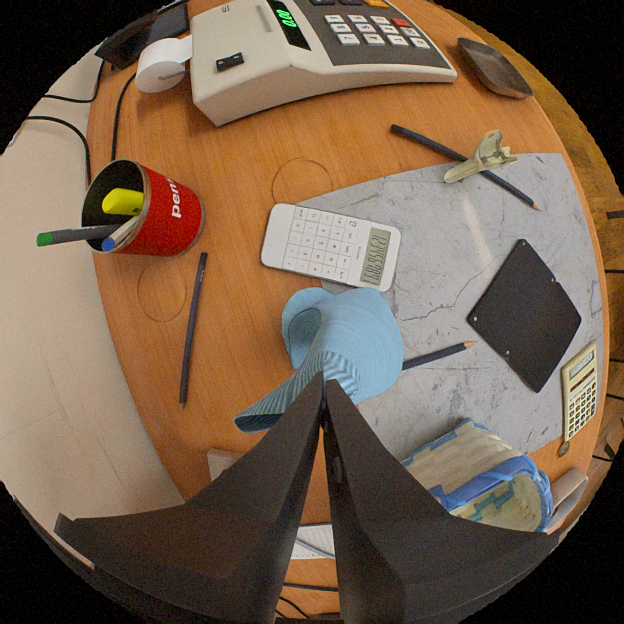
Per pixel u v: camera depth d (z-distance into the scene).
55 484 0.170
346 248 0.248
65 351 0.253
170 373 0.305
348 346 0.109
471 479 0.160
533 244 0.226
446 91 0.219
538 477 0.134
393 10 0.177
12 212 0.179
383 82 0.219
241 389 0.293
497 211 0.229
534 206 0.215
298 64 0.181
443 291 0.249
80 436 0.236
